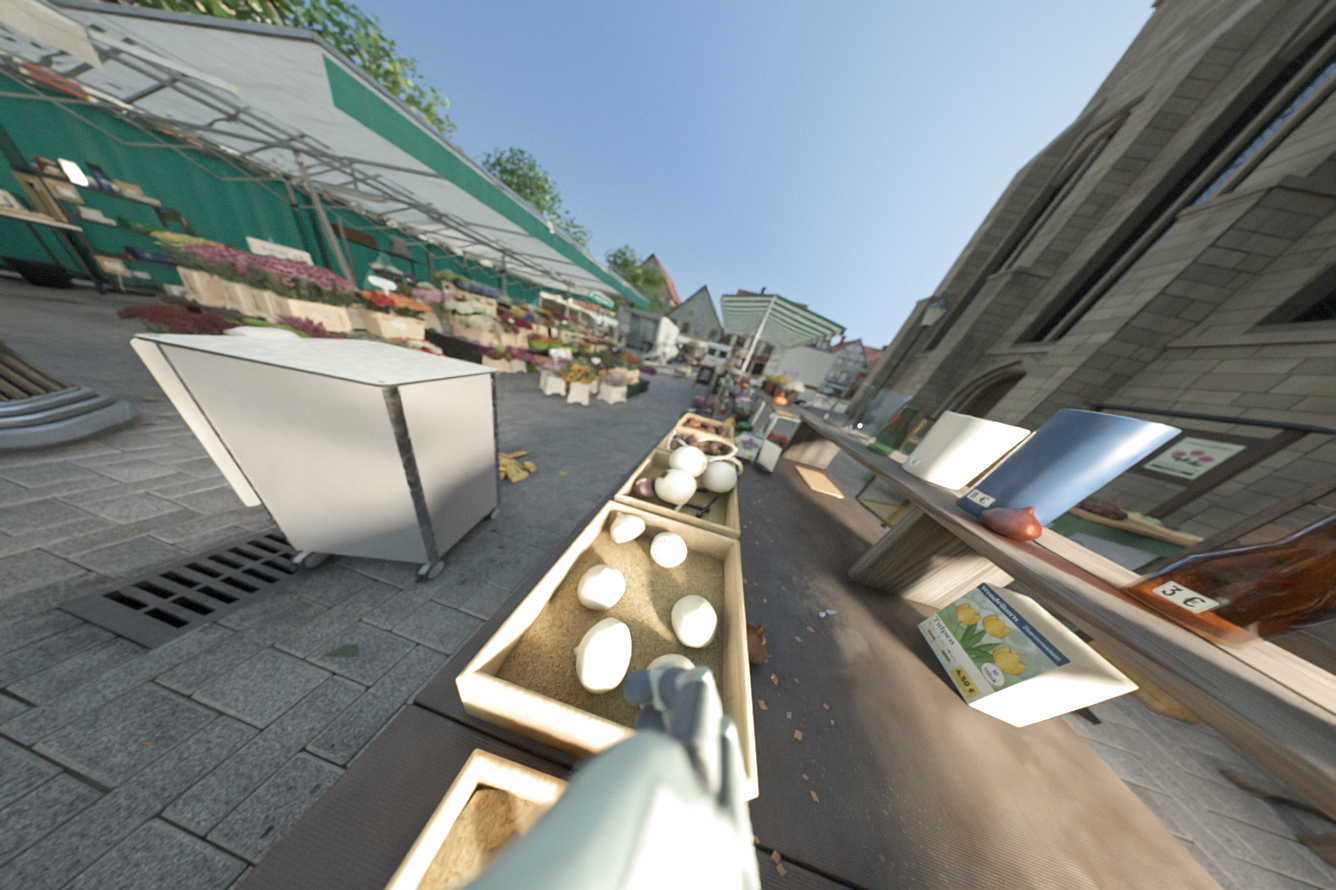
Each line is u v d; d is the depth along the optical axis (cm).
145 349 53.5
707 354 1786.4
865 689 30.2
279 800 47.5
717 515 51.6
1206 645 20.6
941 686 32.9
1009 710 29.9
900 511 152.8
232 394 55.8
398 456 65.4
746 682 21.6
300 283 214.9
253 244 268.5
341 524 76.3
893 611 42.9
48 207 255.9
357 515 74.8
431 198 328.4
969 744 27.6
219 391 55.4
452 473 84.9
